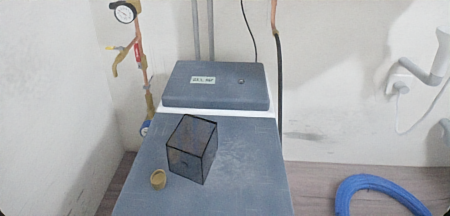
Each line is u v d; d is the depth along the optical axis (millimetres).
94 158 820
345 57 794
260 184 412
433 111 852
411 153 934
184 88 601
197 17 712
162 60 849
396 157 947
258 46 801
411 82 803
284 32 775
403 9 720
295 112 896
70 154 699
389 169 949
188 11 771
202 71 670
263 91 588
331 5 731
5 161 494
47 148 612
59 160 654
